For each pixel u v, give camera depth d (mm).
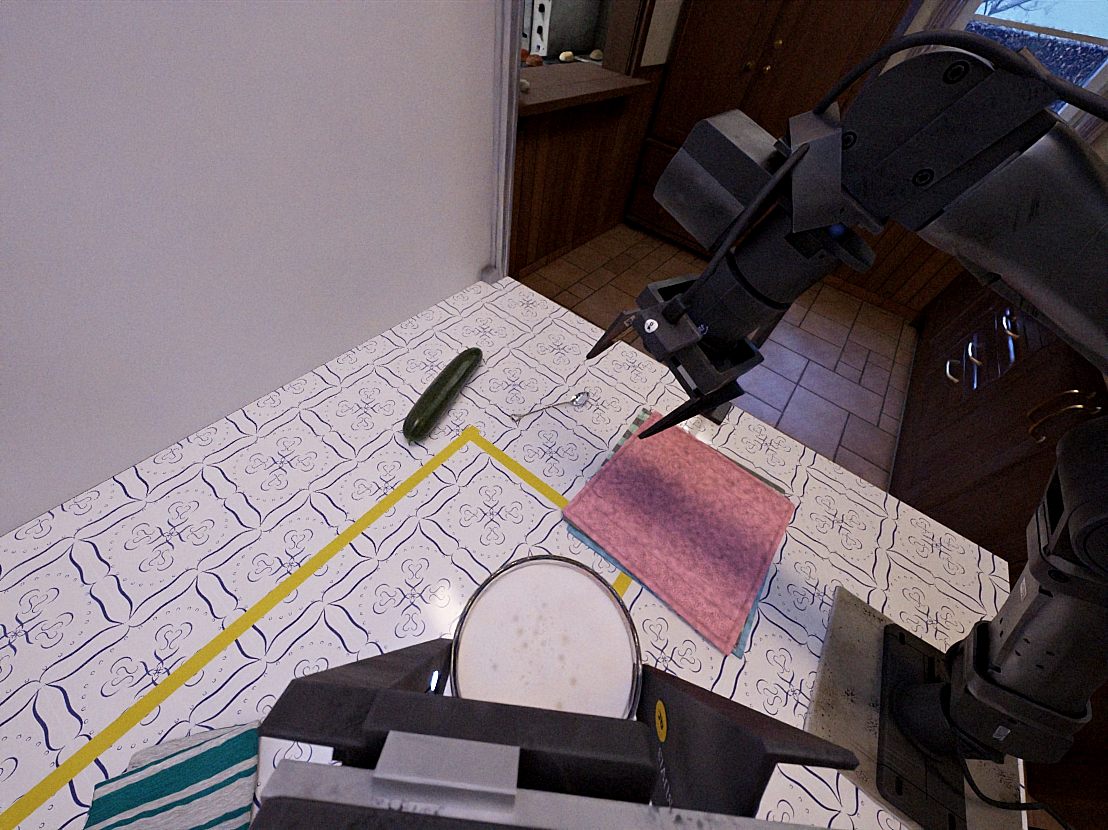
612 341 392
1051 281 184
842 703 437
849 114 199
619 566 507
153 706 371
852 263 235
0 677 370
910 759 404
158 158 380
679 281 340
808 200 218
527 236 2250
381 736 67
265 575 453
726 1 2025
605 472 582
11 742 345
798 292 263
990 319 1733
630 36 2027
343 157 513
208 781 334
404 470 560
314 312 600
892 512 621
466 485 557
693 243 2815
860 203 215
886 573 553
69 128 330
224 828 315
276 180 468
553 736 69
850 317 2653
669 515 550
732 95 2219
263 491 515
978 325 1796
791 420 1953
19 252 344
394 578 468
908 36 169
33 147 321
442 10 511
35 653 384
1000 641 312
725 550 528
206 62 371
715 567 511
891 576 551
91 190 358
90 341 414
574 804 65
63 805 326
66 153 336
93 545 450
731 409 722
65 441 443
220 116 399
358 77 477
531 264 2440
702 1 2080
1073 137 162
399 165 580
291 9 398
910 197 201
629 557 504
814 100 2025
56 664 381
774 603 507
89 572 433
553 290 2408
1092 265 174
